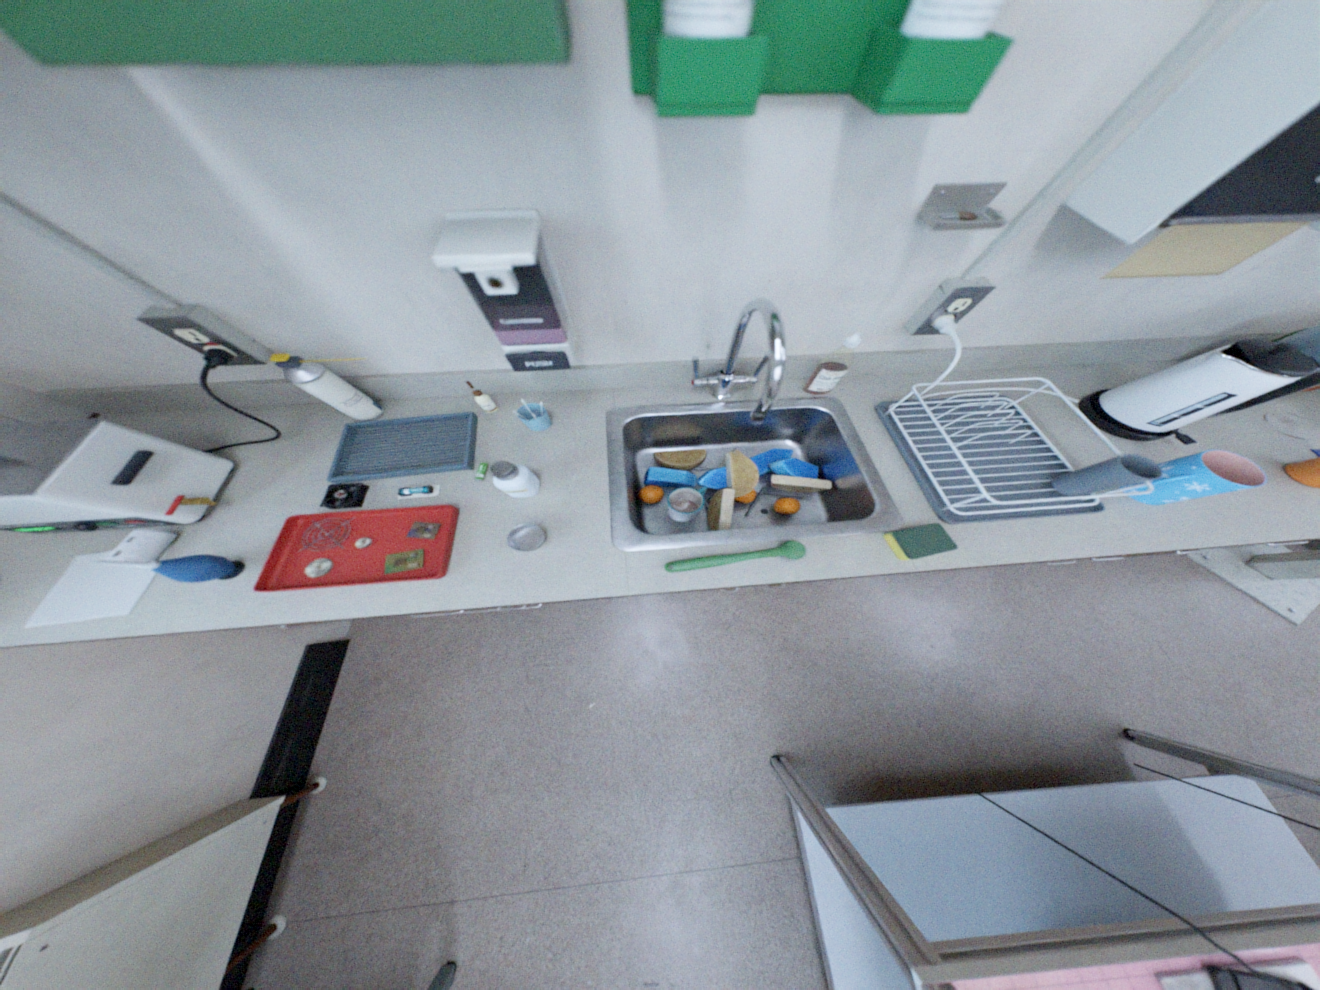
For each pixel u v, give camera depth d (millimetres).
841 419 773
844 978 763
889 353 780
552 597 569
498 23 232
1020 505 665
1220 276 653
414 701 1202
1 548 600
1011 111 392
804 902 970
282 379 714
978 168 445
